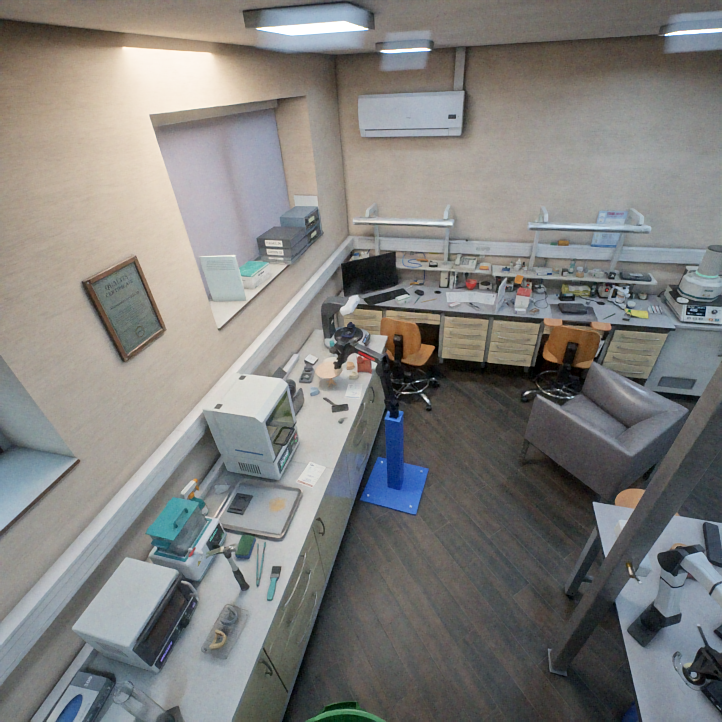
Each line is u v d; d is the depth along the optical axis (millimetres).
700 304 3193
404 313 3704
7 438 1415
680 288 3328
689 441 1068
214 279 2248
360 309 3804
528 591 2378
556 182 3332
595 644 2145
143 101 1488
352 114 3397
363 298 3811
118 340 1476
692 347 3325
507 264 3828
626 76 2847
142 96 1482
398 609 2325
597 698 1960
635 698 1350
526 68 2951
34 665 1307
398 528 2745
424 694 1999
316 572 2124
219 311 2225
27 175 1136
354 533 2727
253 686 1506
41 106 1152
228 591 1655
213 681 1406
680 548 1344
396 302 3720
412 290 3927
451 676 2055
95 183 1338
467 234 3752
